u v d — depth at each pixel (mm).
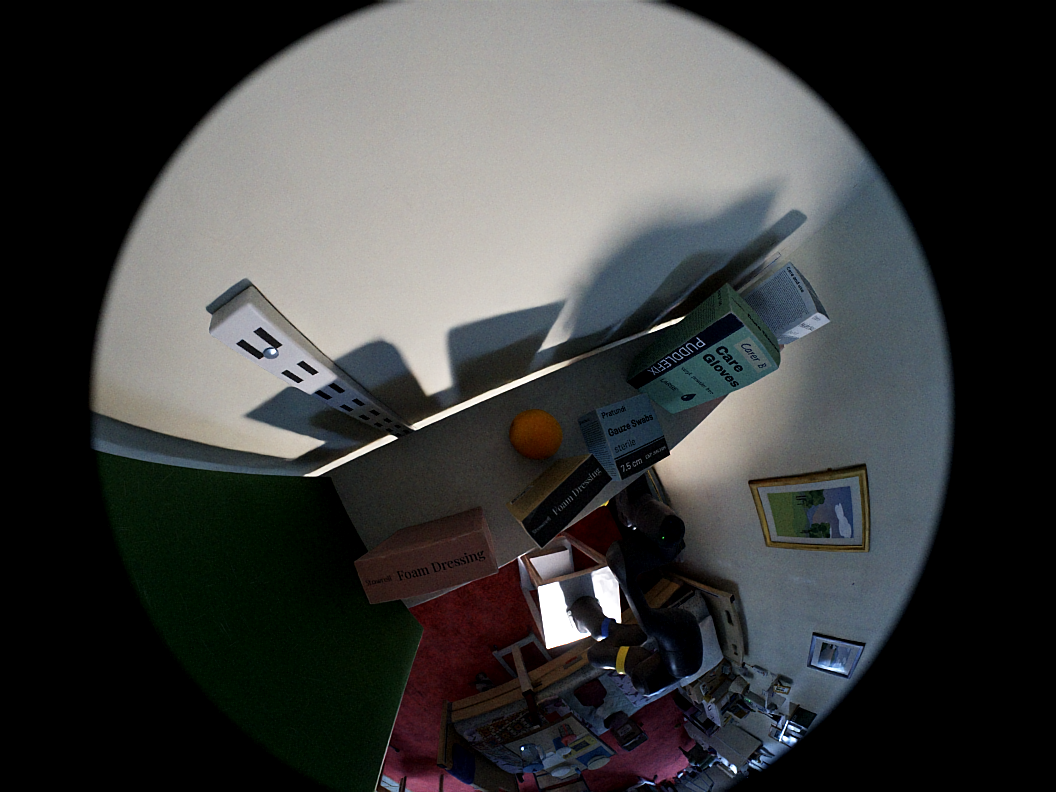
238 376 73
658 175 85
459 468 291
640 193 98
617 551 444
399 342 140
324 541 172
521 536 281
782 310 208
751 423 703
